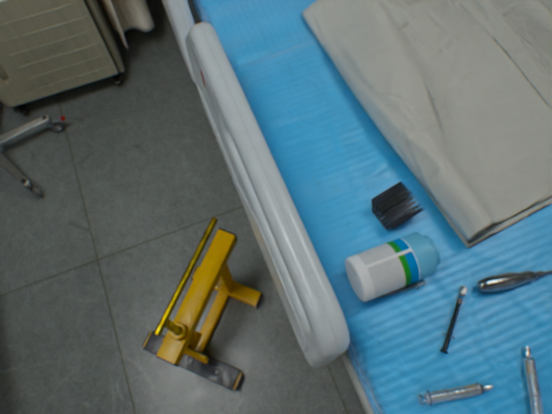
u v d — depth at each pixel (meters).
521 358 0.778
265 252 0.862
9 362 1.477
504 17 1.054
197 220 1.663
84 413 1.411
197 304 1.188
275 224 0.651
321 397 1.416
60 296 1.560
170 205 1.689
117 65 1.823
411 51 1.028
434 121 0.911
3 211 1.693
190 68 1.124
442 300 0.821
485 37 0.987
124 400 1.424
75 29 1.570
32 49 1.575
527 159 0.917
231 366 1.406
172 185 1.723
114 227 1.659
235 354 1.473
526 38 1.026
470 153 0.932
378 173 0.926
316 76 1.029
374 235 0.873
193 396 1.425
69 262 1.609
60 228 1.661
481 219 0.805
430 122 0.899
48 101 1.891
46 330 1.515
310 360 0.791
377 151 0.947
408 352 0.787
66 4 1.477
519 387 0.760
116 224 1.663
